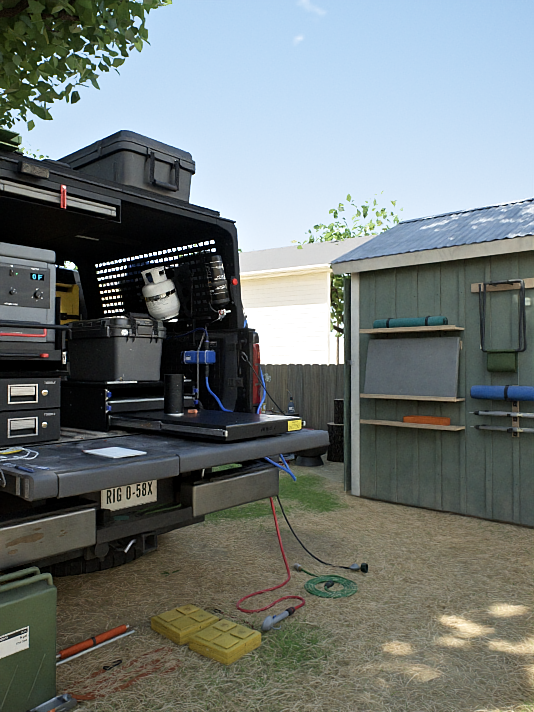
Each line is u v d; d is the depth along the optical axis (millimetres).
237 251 3265
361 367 5027
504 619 2614
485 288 4252
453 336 4477
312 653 2306
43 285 2427
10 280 2319
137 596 2861
